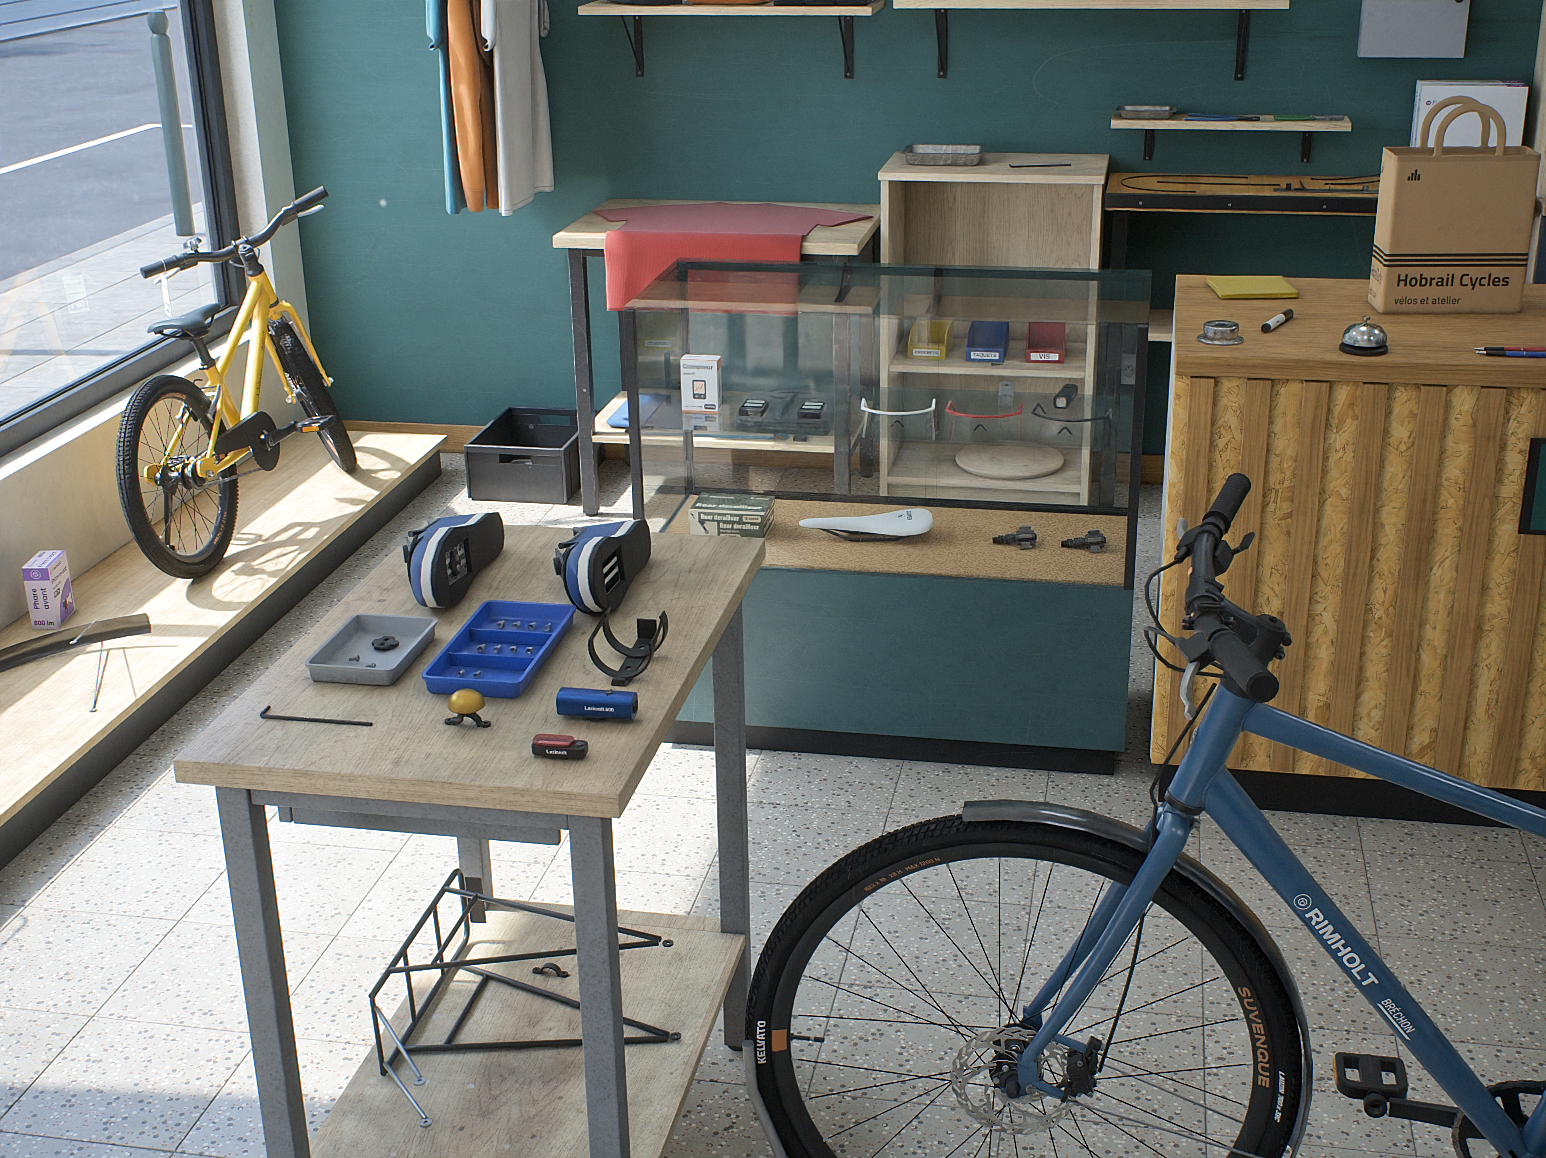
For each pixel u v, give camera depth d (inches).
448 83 199.00
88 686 161.21
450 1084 103.05
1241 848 88.71
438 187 223.39
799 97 211.67
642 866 141.34
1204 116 202.37
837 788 152.24
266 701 90.10
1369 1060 99.36
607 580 99.29
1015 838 90.52
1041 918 133.82
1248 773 146.96
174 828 147.82
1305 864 140.12
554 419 231.38
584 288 203.13
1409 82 199.21
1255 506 138.05
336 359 233.93
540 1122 99.92
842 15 207.57
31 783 144.94
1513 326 140.67
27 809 145.19
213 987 127.44
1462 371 131.67
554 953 103.86
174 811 150.37
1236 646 76.05
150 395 176.87
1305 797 146.79
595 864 83.83
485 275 226.29
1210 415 136.23
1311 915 88.95
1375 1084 97.43
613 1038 87.12
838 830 145.90
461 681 89.75
